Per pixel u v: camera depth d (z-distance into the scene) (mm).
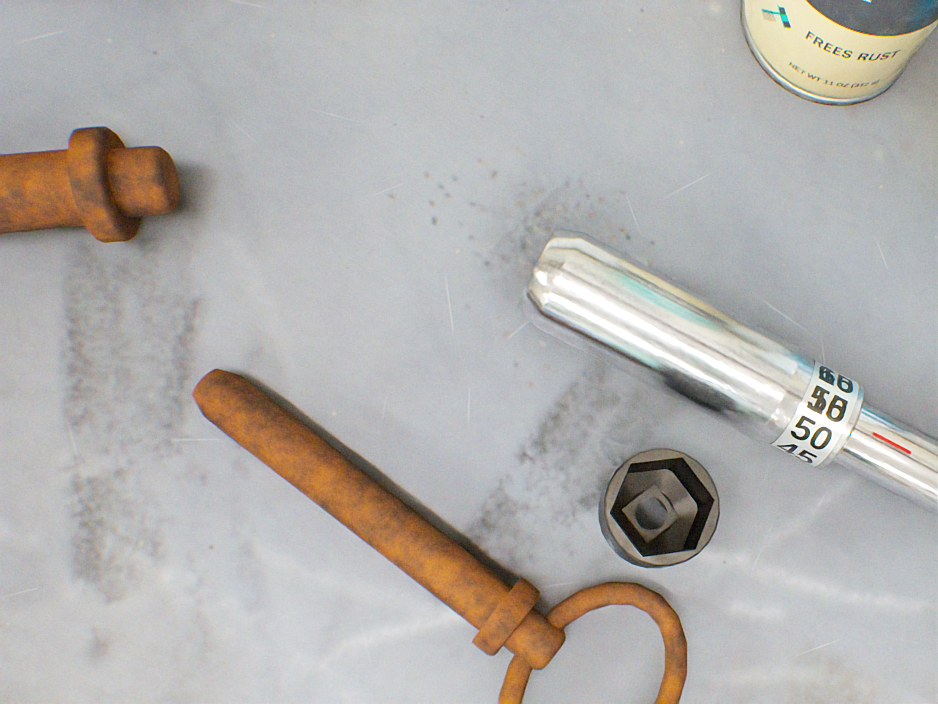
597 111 365
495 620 308
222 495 320
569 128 361
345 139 346
